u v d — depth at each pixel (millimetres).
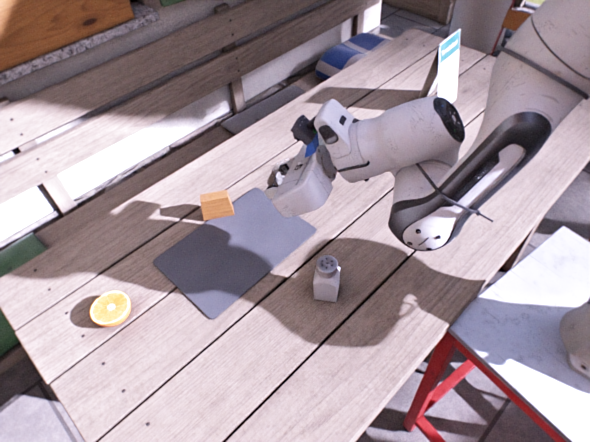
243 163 1129
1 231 1369
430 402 1313
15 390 1523
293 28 1746
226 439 709
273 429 704
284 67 1899
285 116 1254
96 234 990
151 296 877
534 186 1035
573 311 853
